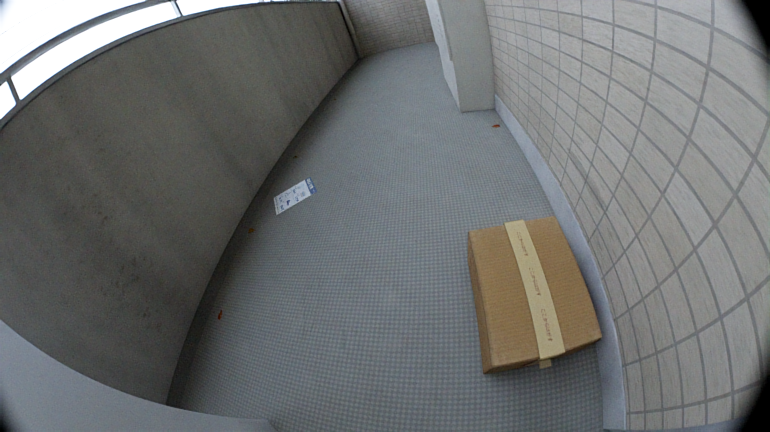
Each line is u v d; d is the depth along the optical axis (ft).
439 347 1.573
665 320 0.491
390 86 5.800
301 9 5.609
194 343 2.149
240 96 3.621
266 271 2.616
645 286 0.699
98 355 1.056
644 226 0.738
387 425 1.262
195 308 2.503
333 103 6.127
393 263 2.215
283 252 2.748
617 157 0.926
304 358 1.786
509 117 2.943
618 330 0.882
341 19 9.028
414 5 8.581
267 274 2.579
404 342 1.681
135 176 1.884
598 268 1.224
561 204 1.803
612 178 1.013
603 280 1.147
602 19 0.619
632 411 0.483
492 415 1.103
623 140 0.836
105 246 1.466
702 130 0.264
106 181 1.513
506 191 2.364
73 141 1.063
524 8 1.431
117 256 1.596
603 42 0.711
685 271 0.413
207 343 2.101
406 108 4.489
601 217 1.185
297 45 5.468
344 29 9.311
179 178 2.515
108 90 1.372
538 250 1.376
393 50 10.099
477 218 2.259
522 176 2.429
